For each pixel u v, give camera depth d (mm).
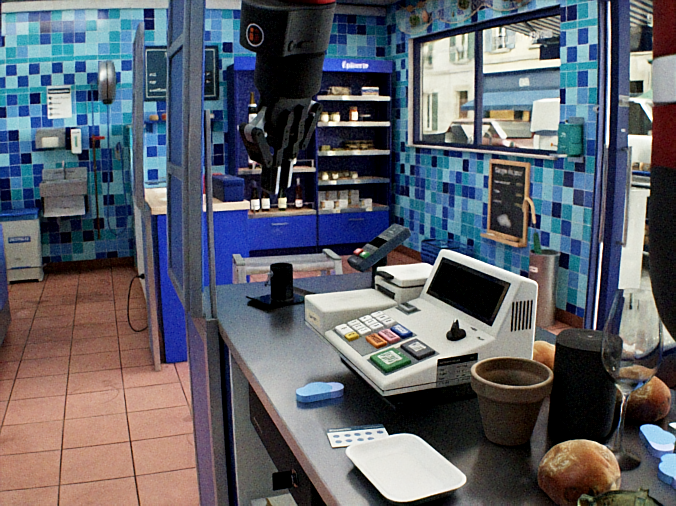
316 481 805
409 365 922
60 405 2997
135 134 3199
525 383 900
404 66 6162
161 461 2511
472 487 757
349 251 6496
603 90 3734
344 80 6449
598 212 3889
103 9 5536
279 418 964
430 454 812
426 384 913
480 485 761
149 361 3608
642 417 899
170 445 2645
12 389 3160
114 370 3464
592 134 3826
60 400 3054
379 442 843
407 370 910
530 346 967
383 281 1215
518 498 728
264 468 1478
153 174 5998
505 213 4776
